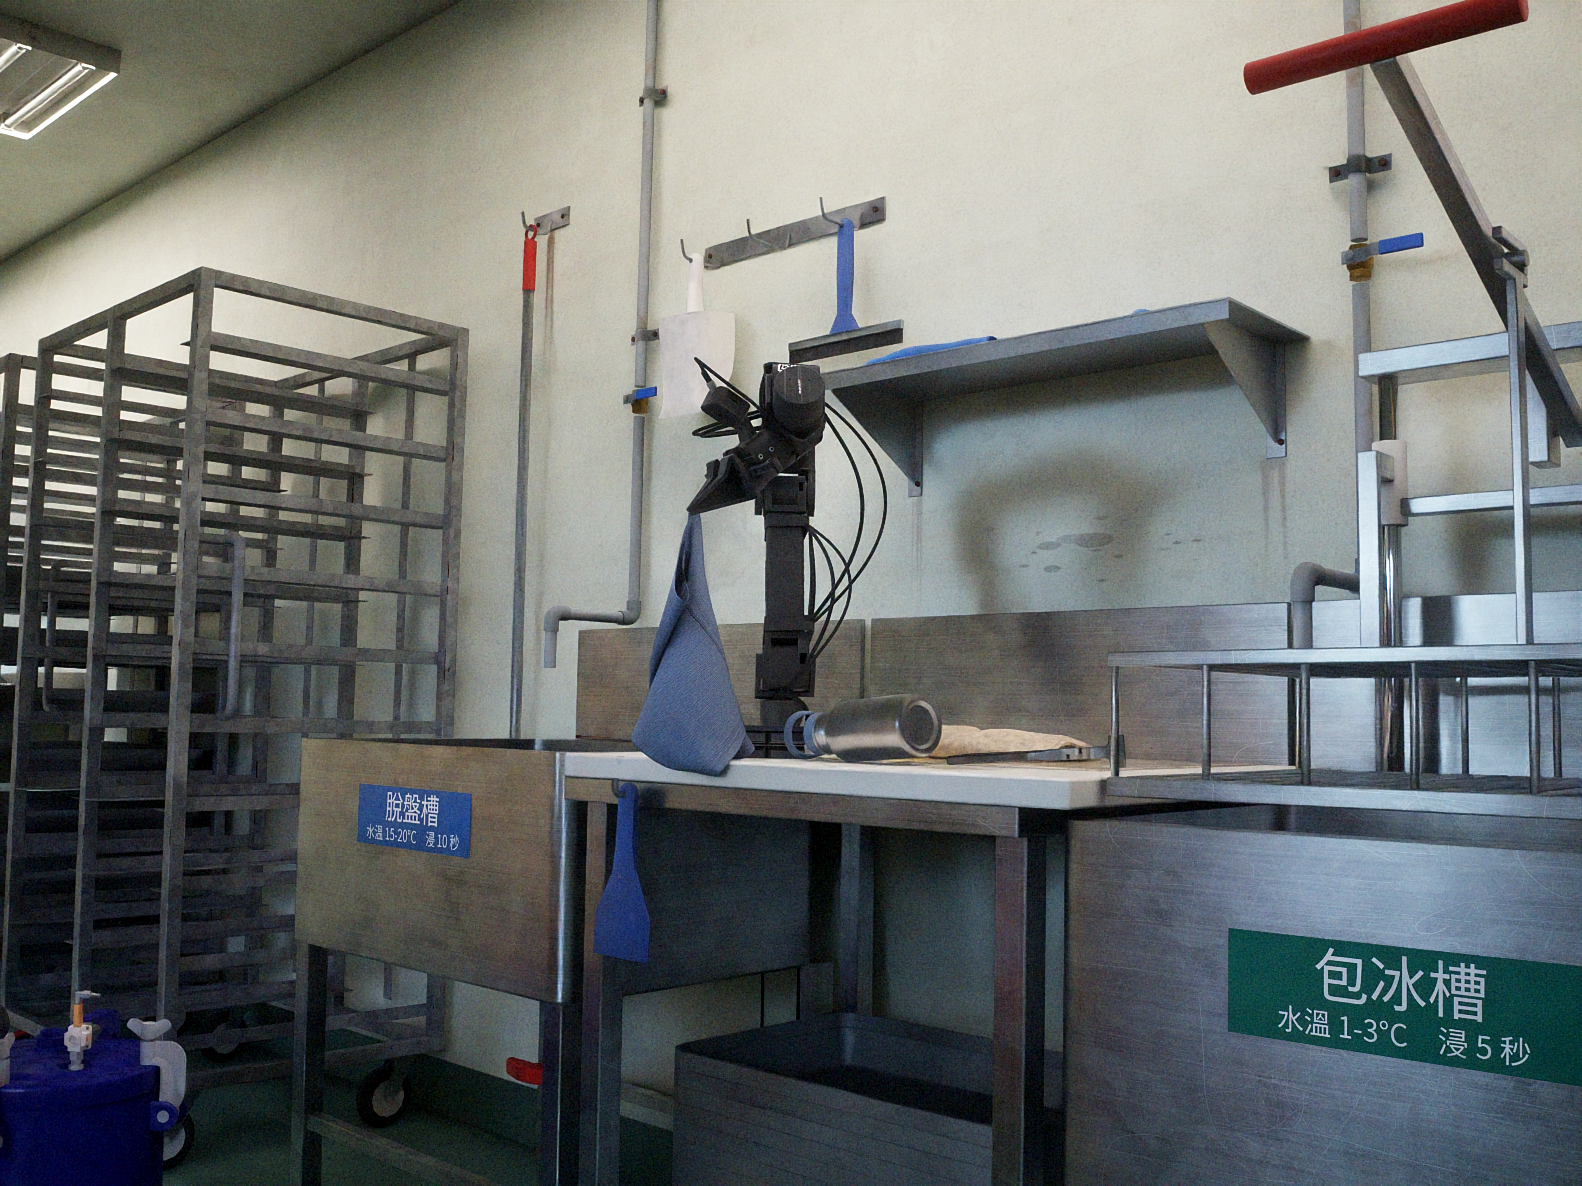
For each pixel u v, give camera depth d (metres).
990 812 1.435
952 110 2.395
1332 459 1.914
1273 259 1.992
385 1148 2.174
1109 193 2.179
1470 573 1.783
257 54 3.727
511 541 3.129
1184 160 2.096
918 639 2.283
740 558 2.652
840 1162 1.683
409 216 3.514
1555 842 1.528
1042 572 2.211
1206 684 1.351
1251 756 1.895
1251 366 1.918
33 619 3.308
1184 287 2.082
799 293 2.602
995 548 2.273
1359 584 1.802
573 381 3.025
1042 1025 1.448
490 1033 3.053
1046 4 2.282
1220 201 2.053
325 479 3.689
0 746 3.624
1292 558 1.942
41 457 3.336
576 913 1.919
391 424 3.494
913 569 2.380
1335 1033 1.204
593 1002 1.863
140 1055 1.969
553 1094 1.904
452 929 2.064
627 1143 2.741
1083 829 1.386
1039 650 2.130
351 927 2.246
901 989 2.331
